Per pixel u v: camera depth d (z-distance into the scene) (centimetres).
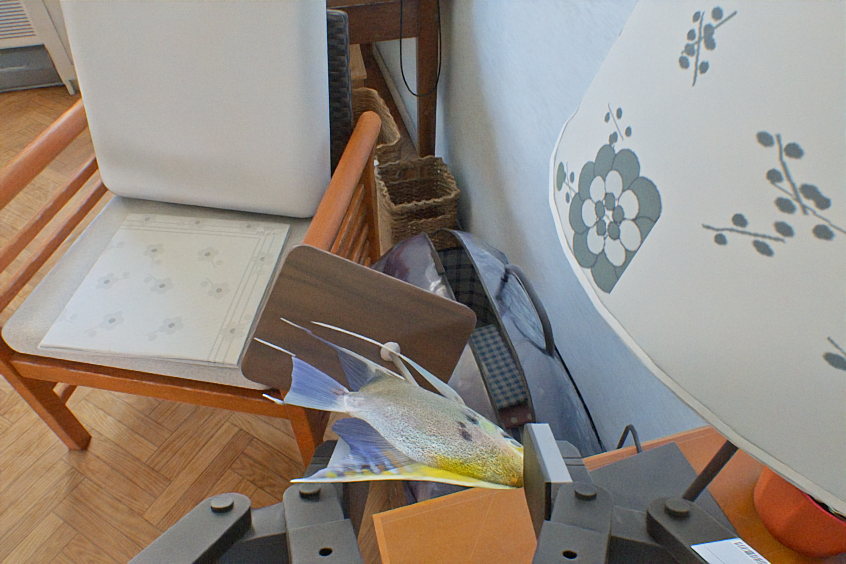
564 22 92.9
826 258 13.4
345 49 114.9
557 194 22.7
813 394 14.3
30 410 141.9
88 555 119.0
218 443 136.0
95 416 140.8
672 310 16.8
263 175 115.2
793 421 14.8
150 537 121.4
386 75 247.1
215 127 111.9
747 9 14.3
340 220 101.9
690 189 15.9
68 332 100.7
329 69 117.2
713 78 15.2
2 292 108.5
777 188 13.9
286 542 12.9
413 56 196.7
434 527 50.3
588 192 20.2
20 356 110.9
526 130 115.7
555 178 23.5
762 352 14.9
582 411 80.4
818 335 13.9
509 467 17.8
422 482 74.8
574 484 13.7
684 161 16.1
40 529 122.5
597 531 11.1
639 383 91.2
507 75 119.9
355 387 19.4
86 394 145.0
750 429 15.6
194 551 11.4
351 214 123.8
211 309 104.3
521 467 18.2
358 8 140.1
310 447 112.5
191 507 125.7
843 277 13.2
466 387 72.1
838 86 12.6
